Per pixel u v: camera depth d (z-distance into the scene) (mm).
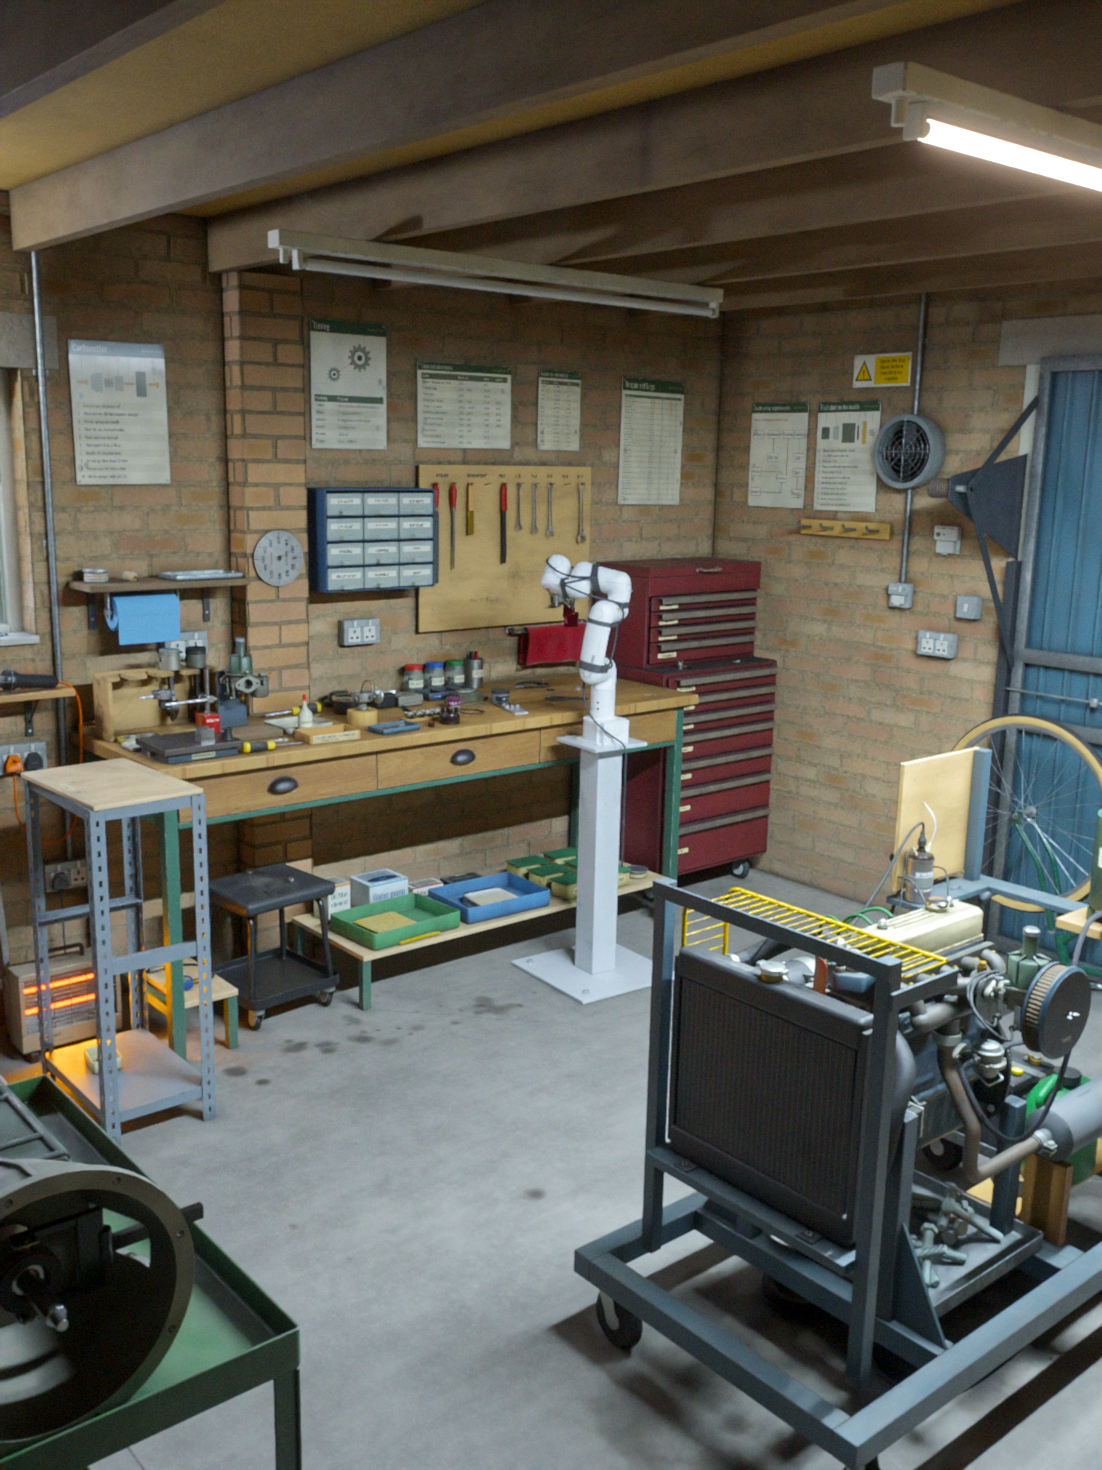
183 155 2948
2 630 4061
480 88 2149
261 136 2685
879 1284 2486
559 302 5080
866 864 5411
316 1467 2375
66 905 4239
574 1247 3049
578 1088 3815
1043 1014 2336
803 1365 2667
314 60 2450
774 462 5519
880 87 1835
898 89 1815
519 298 4890
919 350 4917
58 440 3975
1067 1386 2622
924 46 2198
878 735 5289
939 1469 2399
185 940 4530
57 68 1953
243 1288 1574
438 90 2232
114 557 4146
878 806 5331
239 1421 2483
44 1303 1335
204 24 2254
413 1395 2561
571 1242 3068
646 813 5296
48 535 3988
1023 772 4805
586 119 2820
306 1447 2422
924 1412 2293
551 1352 2691
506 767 4505
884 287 4394
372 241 3460
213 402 4264
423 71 2257
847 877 5493
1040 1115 2594
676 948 4918
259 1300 1543
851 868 5472
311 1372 2619
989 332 4717
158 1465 2372
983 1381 2631
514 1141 3514
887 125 2269
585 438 5276
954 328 4821
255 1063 3931
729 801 5481
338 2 2130
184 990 3963
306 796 4022
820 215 3115
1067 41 2015
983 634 4878
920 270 4284
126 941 4393
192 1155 3413
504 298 4914
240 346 4173
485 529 4998
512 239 3964
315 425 4502
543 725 4528
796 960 2693
